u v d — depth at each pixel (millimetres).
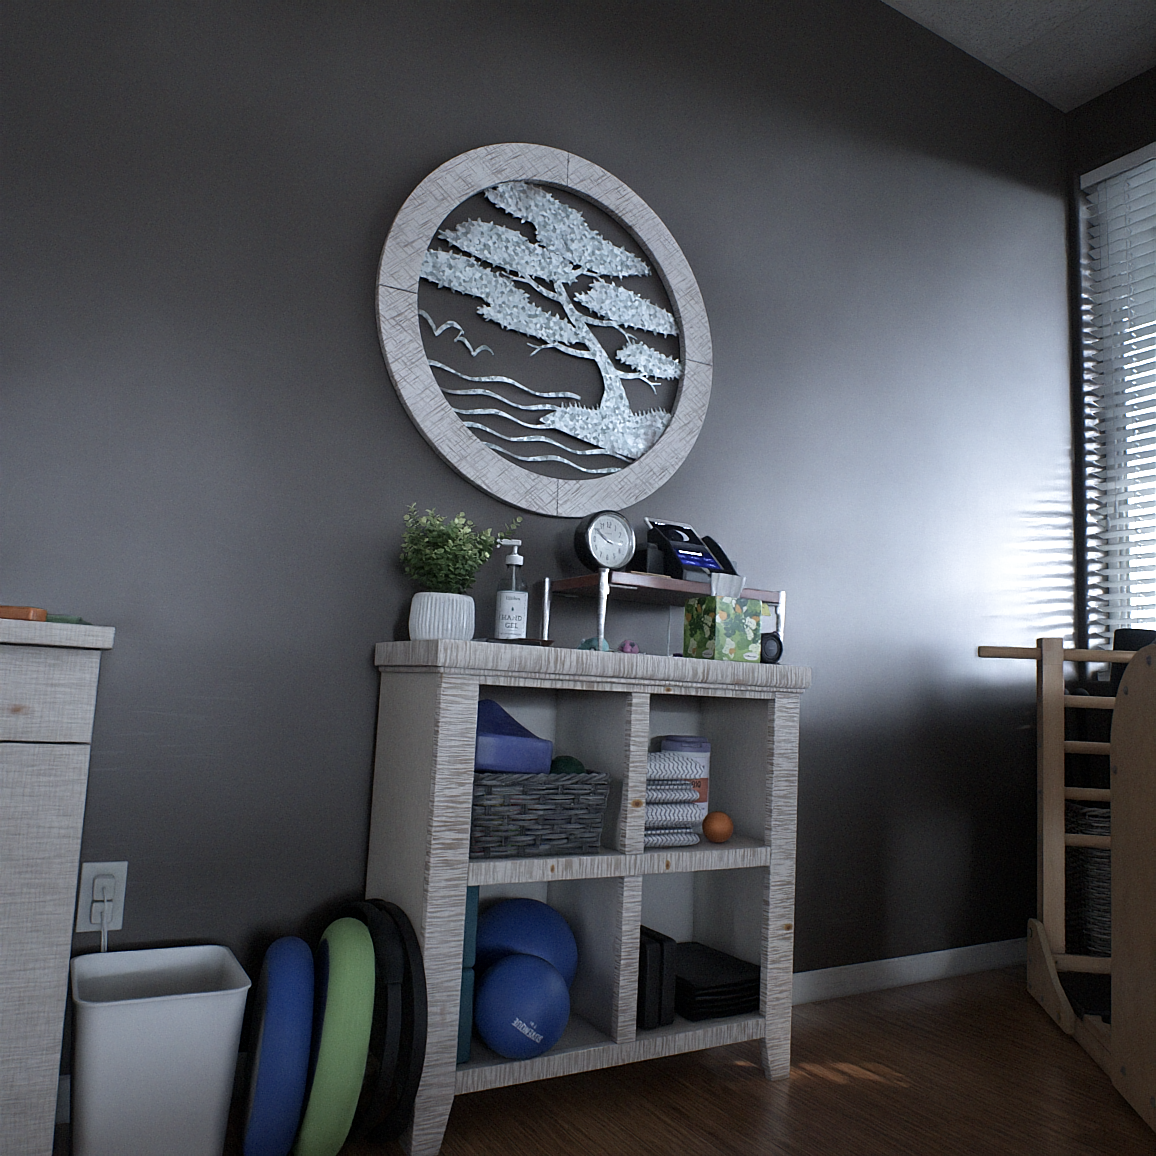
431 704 1542
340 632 1781
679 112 2319
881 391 2616
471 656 1526
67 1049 1493
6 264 1538
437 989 1468
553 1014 1501
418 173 1940
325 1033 1318
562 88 2143
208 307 1702
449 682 1520
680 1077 1796
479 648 1535
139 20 1676
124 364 1621
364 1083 1656
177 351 1668
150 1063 1265
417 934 1493
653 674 1707
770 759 1866
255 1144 1297
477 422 1964
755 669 1832
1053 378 3056
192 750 1629
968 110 2940
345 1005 1332
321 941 1542
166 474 1643
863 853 2439
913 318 2714
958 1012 2256
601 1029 1692
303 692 1736
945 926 2580
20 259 1550
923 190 2788
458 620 1713
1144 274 3022
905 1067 1894
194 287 1692
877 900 2452
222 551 1682
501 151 2016
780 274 2451
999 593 2817
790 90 2529
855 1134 1584
